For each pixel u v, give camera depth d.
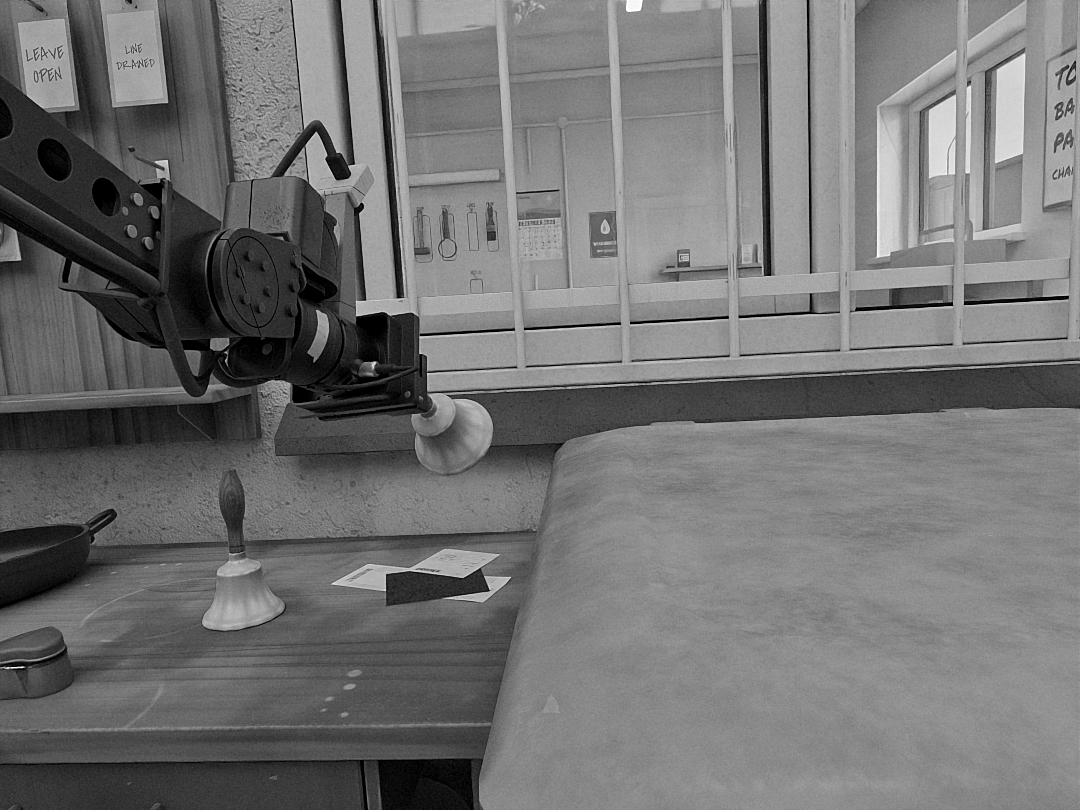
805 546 0.370
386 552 0.961
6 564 0.821
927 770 0.208
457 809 0.907
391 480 1.032
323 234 0.479
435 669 0.630
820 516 0.419
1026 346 0.948
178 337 0.351
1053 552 0.342
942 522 0.396
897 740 0.217
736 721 0.227
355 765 0.565
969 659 0.242
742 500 0.463
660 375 0.987
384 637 0.700
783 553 0.362
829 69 0.922
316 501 1.044
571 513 0.481
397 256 1.031
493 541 0.981
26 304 1.017
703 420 0.936
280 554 0.978
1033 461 0.522
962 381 0.941
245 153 0.988
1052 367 0.944
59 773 0.584
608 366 0.990
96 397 0.916
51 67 0.938
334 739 0.552
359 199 0.531
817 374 0.972
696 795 0.208
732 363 0.978
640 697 0.242
